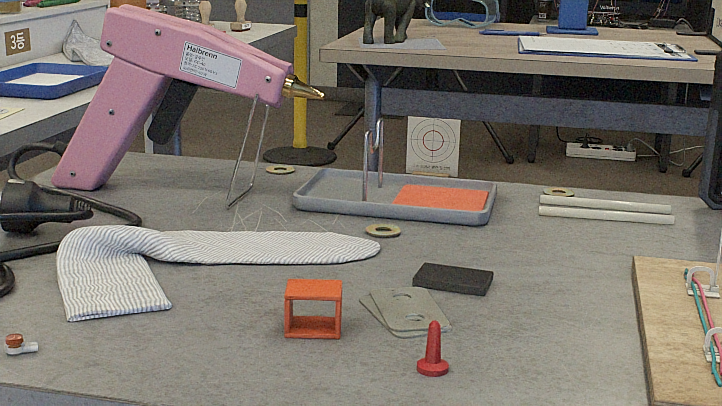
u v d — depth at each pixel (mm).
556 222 716
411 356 492
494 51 1769
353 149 4060
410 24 2174
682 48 1790
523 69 1682
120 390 450
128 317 531
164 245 609
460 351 500
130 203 736
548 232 692
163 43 709
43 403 452
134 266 597
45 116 1129
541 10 3803
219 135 4253
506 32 2007
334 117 4687
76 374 465
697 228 710
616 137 4404
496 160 3934
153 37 709
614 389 463
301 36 3728
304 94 708
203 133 4284
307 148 3864
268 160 3808
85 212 658
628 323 539
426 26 2142
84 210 662
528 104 1983
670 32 2142
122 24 711
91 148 750
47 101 1217
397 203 736
